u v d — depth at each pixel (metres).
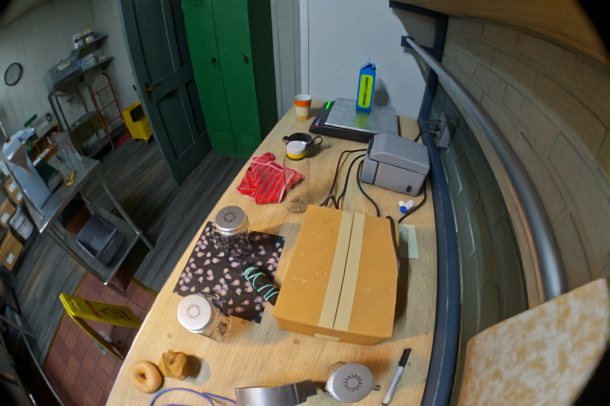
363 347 0.398
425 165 0.589
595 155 0.082
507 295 0.242
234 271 0.533
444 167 0.718
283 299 0.362
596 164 0.081
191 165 2.186
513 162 0.131
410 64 0.891
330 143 0.891
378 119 0.897
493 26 0.295
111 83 2.520
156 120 1.574
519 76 0.248
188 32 1.397
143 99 1.372
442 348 0.332
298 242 0.439
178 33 1.449
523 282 0.214
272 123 2.162
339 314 0.339
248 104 1.789
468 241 0.449
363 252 0.418
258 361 0.386
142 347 0.377
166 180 2.147
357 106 0.954
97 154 2.696
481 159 0.441
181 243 1.631
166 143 1.762
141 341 0.387
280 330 0.435
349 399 0.240
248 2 1.160
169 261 1.518
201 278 0.518
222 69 1.603
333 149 0.863
